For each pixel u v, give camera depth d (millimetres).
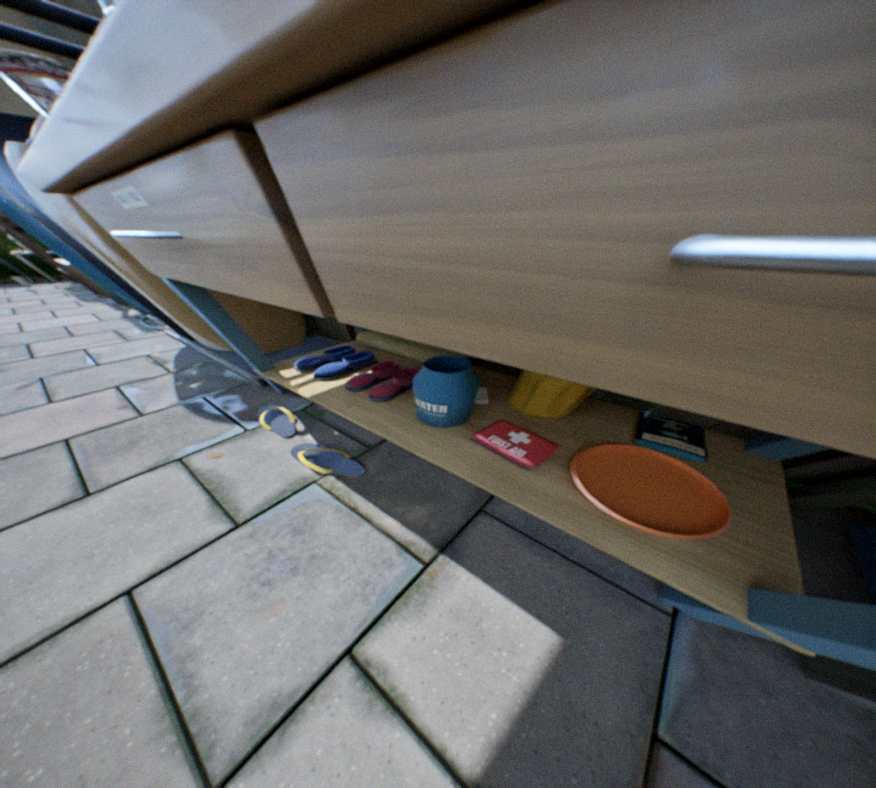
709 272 91
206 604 458
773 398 110
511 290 136
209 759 324
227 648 410
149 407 966
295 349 1301
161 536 559
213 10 94
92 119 190
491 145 96
